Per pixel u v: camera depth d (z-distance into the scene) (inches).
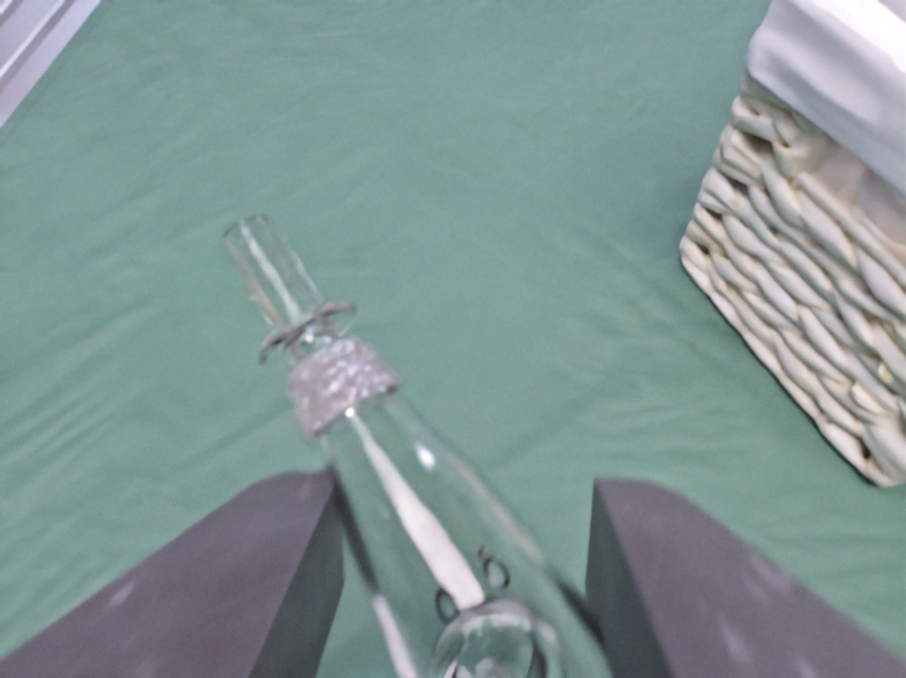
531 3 16.34
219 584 3.23
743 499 9.79
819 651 2.83
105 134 13.59
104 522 9.43
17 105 14.04
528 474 9.92
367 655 8.59
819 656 2.80
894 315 8.18
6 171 12.99
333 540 4.27
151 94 14.28
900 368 8.37
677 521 3.85
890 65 6.60
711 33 15.82
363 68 14.90
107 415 10.30
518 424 10.35
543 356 11.01
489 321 11.36
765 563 3.46
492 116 14.14
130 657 2.76
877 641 2.90
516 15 16.07
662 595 3.17
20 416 10.26
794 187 8.77
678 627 2.95
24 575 9.04
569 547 9.36
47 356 10.83
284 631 3.15
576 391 10.68
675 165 13.46
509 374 10.82
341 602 8.92
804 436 10.34
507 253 12.16
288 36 15.45
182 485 9.73
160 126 13.76
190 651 2.79
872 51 6.72
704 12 16.26
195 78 14.59
